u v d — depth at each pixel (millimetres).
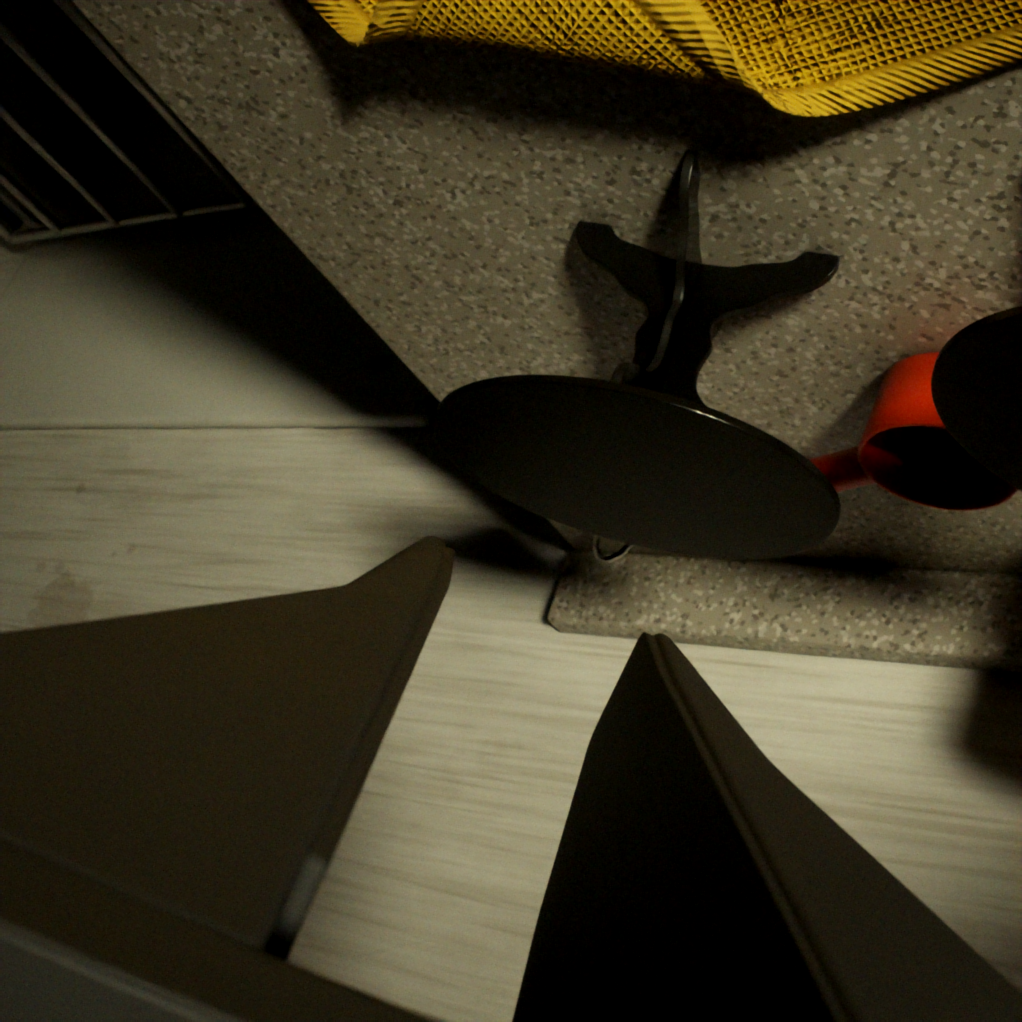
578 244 474
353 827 718
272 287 969
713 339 514
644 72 403
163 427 963
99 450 996
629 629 679
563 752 680
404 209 503
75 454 1008
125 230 1112
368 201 505
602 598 692
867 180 412
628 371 400
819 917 76
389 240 523
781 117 401
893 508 579
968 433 348
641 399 386
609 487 439
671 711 109
